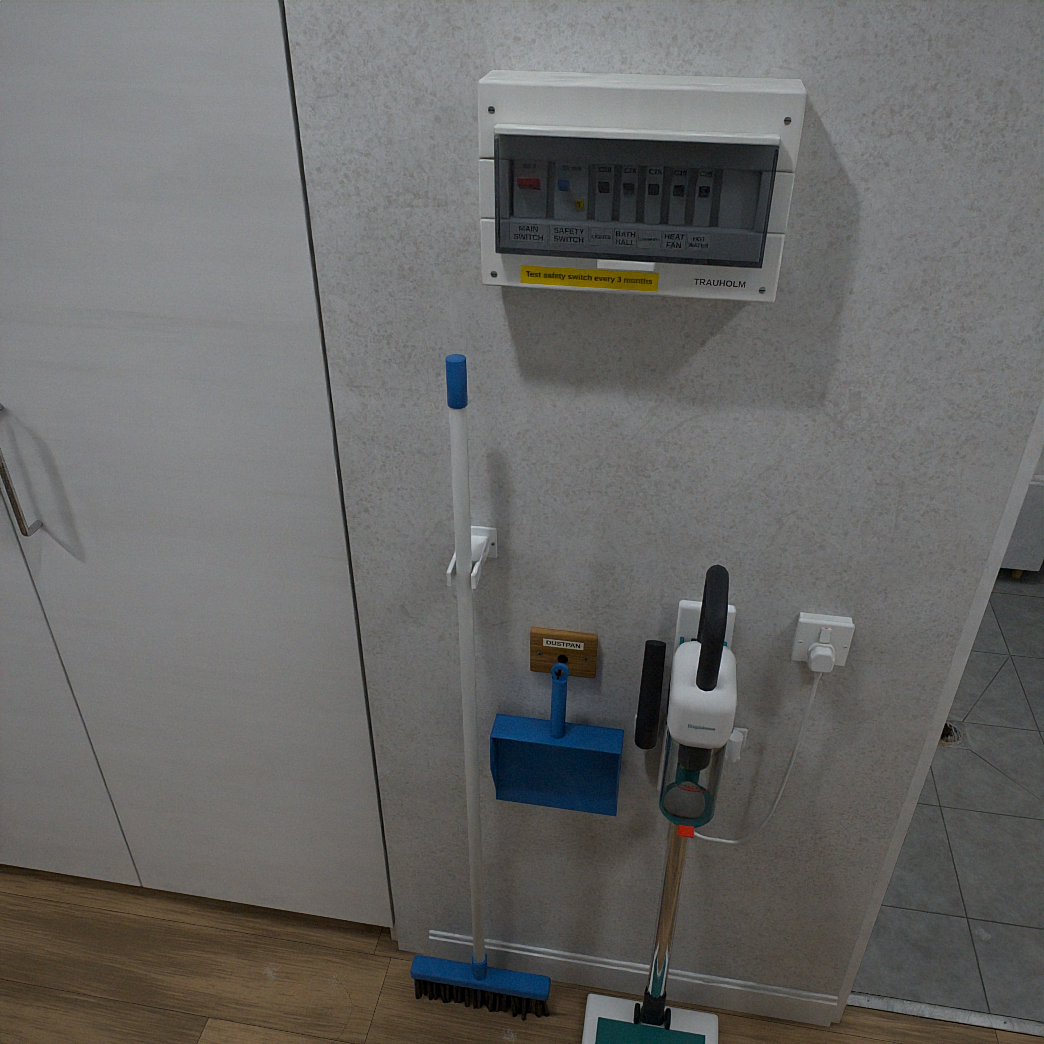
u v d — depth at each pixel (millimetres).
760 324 1093
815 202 1010
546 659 1417
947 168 970
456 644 1451
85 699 1673
